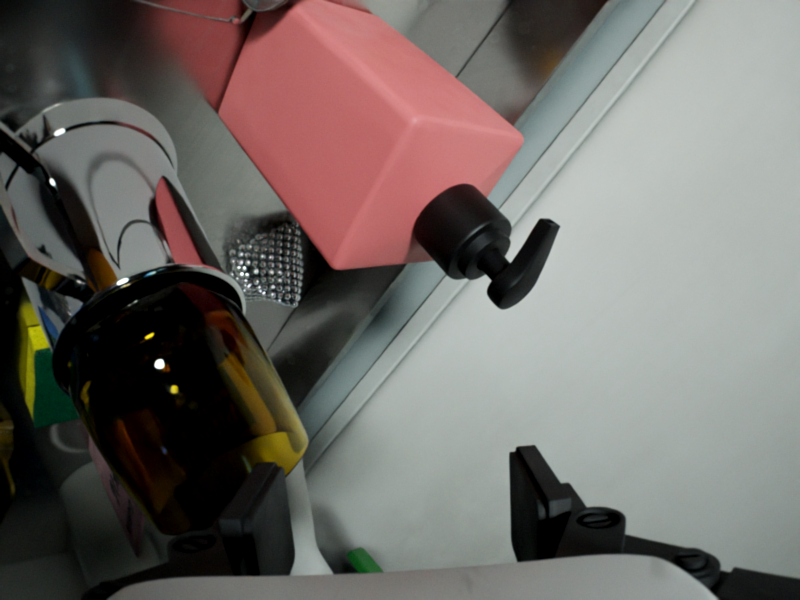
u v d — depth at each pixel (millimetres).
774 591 87
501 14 369
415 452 448
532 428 389
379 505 471
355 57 227
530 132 383
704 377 320
